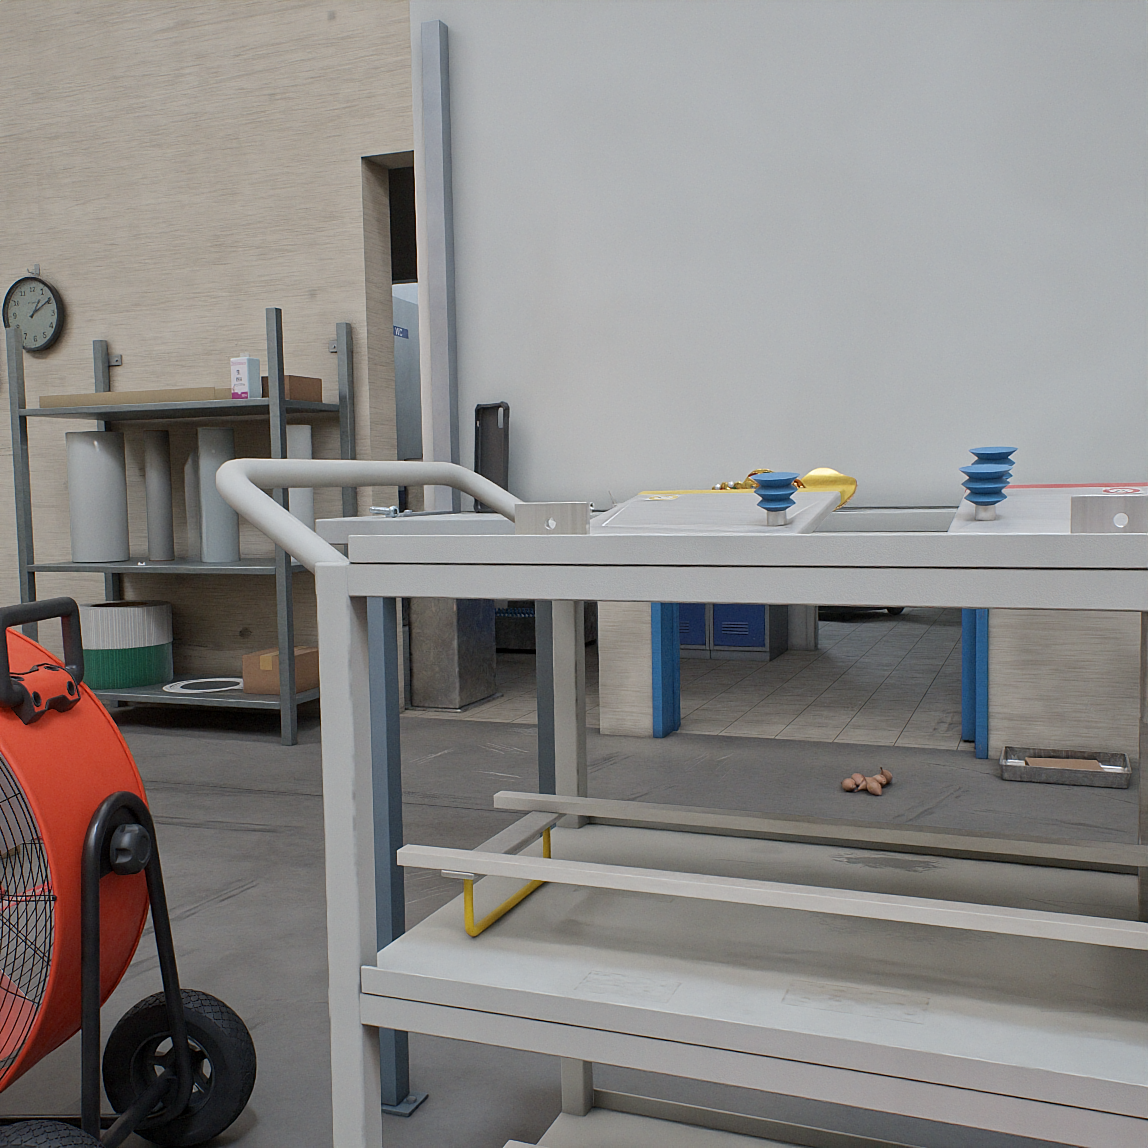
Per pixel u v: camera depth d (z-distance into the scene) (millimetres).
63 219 5088
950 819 3225
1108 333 1567
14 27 5101
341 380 4610
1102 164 1556
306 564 919
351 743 909
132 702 5150
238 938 2473
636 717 4332
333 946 927
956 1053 767
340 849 919
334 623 906
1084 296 1574
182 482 4972
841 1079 793
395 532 1668
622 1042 847
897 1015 867
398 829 1778
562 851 1260
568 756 1339
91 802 1501
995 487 945
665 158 1759
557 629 1332
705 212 1744
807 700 4969
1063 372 1589
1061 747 3826
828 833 1074
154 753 4216
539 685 2342
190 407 4335
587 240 1811
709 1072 825
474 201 1873
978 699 3893
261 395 4668
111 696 4562
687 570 804
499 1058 1937
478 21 1848
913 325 1652
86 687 1613
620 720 4355
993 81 1594
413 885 2773
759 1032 809
